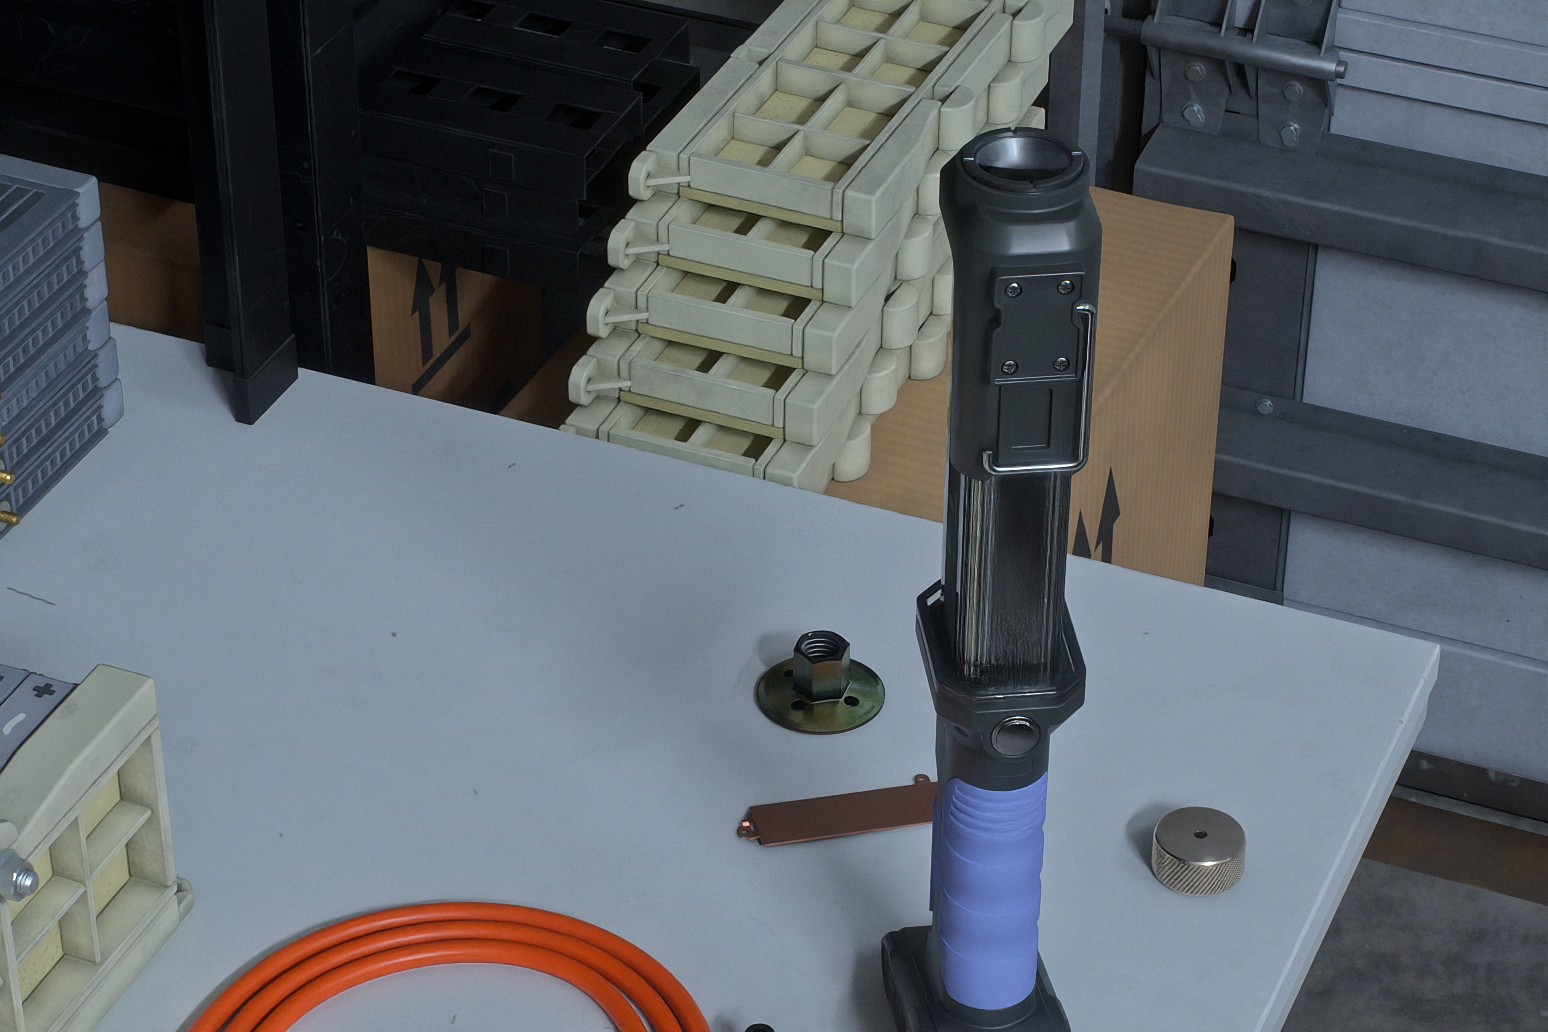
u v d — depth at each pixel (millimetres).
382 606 1504
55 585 1514
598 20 1772
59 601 1505
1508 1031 2430
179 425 1606
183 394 1625
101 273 1565
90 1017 1300
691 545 1538
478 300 1872
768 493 1568
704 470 1582
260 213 1571
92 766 1260
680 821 1398
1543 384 2424
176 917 1343
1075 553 1788
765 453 1656
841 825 1393
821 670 1440
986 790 1193
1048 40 1848
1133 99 2470
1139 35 2357
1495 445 2445
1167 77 2395
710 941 1345
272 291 1597
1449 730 2583
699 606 1505
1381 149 2364
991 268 1077
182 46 1556
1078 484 1767
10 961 1239
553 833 1392
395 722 1445
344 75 1613
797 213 1680
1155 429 1864
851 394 1686
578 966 1322
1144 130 2425
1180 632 1493
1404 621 2561
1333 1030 2429
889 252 1694
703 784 1416
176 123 1750
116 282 1747
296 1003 1307
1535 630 2524
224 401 1621
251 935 1346
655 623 1496
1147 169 2379
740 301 1688
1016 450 1109
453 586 1515
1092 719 1449
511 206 1705
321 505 1560
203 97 1566
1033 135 1101
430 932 1338
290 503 1561
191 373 1639
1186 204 2380
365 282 1678
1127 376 1800
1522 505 2423
